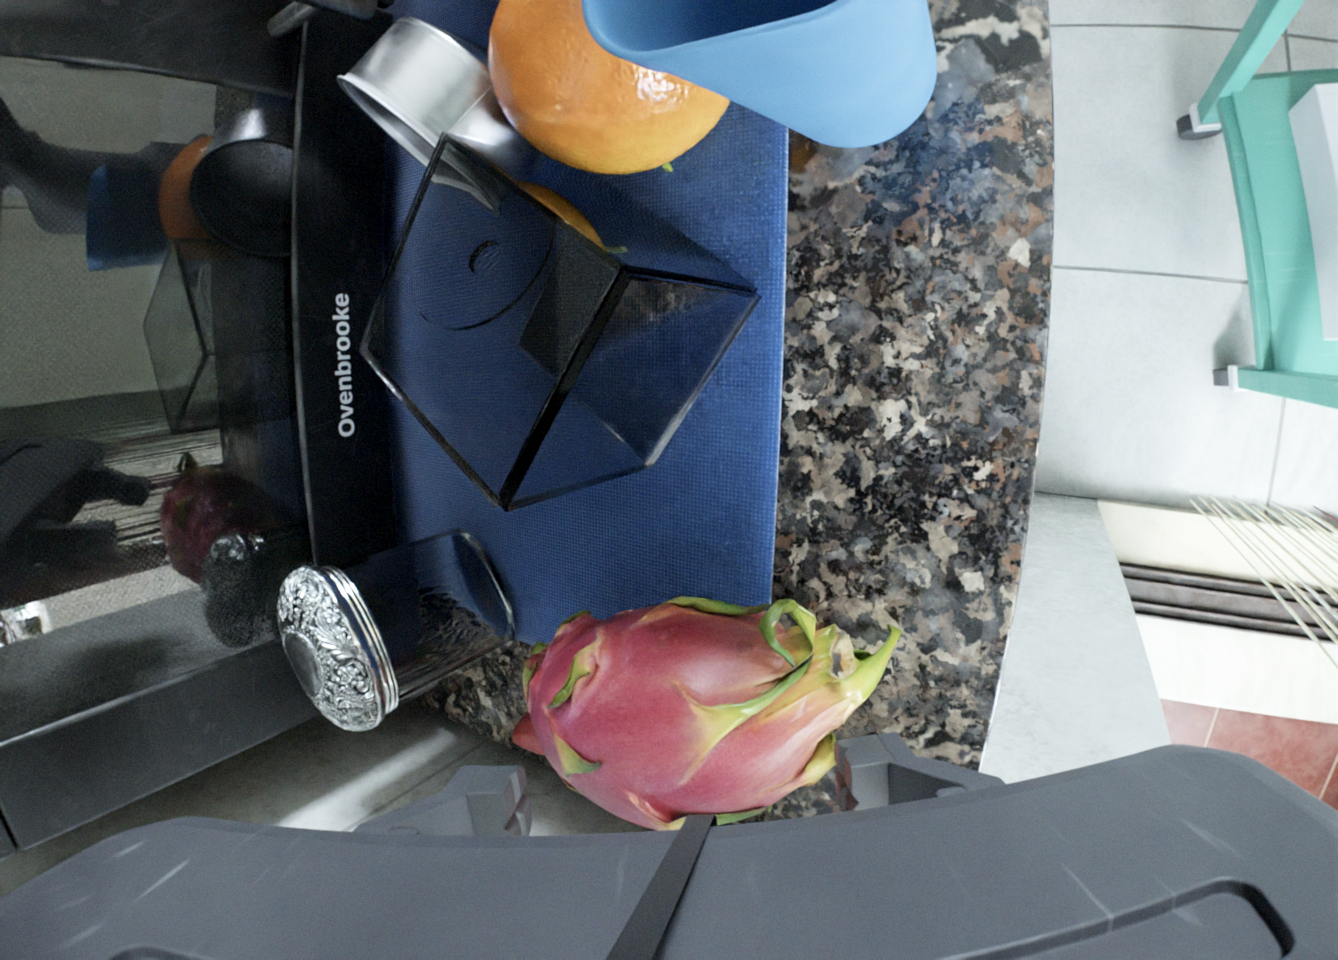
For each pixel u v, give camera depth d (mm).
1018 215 167
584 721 178
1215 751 87
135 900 67
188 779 278
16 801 148
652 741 167
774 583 228
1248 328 777
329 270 249
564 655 201
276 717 247
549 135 168
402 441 314
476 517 295
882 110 149
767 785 171
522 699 307
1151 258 833
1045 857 73
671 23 135
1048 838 77
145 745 194
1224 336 798
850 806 129
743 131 199
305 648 209
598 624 209
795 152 195
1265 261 598
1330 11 593
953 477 191
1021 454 180
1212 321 804
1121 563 906
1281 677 793
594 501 258
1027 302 171
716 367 220
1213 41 705
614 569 259
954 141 171
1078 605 539
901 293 189
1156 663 898
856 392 201
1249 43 458
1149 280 841
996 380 180
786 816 243
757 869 81
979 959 59
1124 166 823
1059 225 892
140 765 192
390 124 229
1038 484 982
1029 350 173
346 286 258
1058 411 947
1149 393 871
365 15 198
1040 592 573
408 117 177
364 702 213
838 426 206
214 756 221
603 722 175
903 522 201
